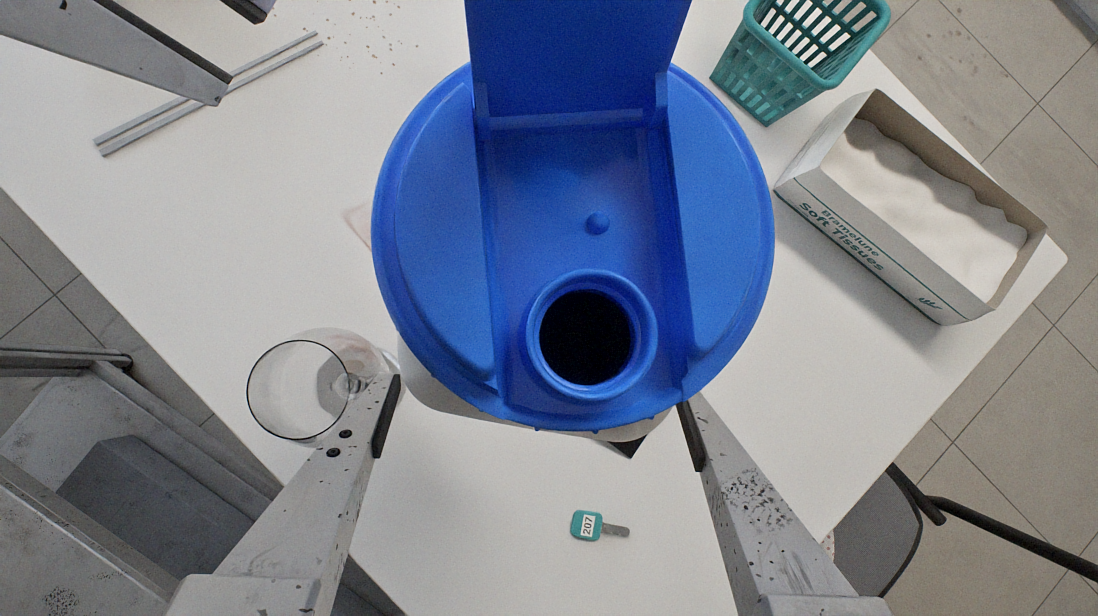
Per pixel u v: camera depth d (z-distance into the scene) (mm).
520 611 560
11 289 1229
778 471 600
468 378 134
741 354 608
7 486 639
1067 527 1418
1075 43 1561
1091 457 1443
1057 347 1464
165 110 571
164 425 1093
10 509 632
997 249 607
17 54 564
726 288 130
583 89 131
